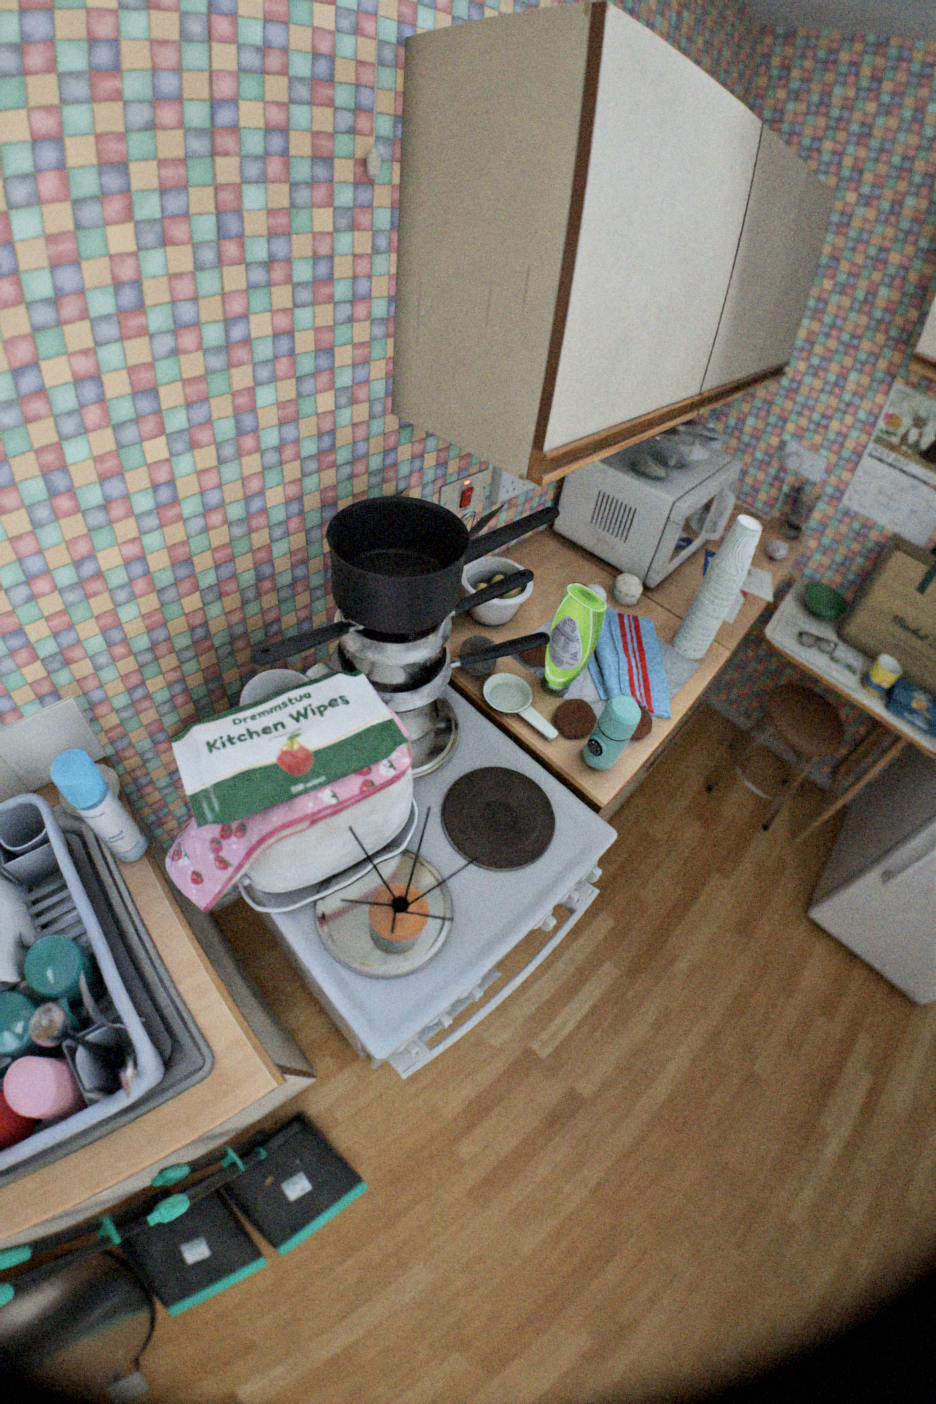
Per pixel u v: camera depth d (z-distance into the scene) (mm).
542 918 710
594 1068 1050
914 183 877
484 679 1028
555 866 732
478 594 897
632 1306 551
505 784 839
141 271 527
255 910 1409
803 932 1273
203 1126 430
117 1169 372
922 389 1083
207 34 414
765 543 1460
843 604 1378
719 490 1255
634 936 1343
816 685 1643
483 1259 685
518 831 771
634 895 1450
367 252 698
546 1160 870
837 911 1183
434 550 847
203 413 674
